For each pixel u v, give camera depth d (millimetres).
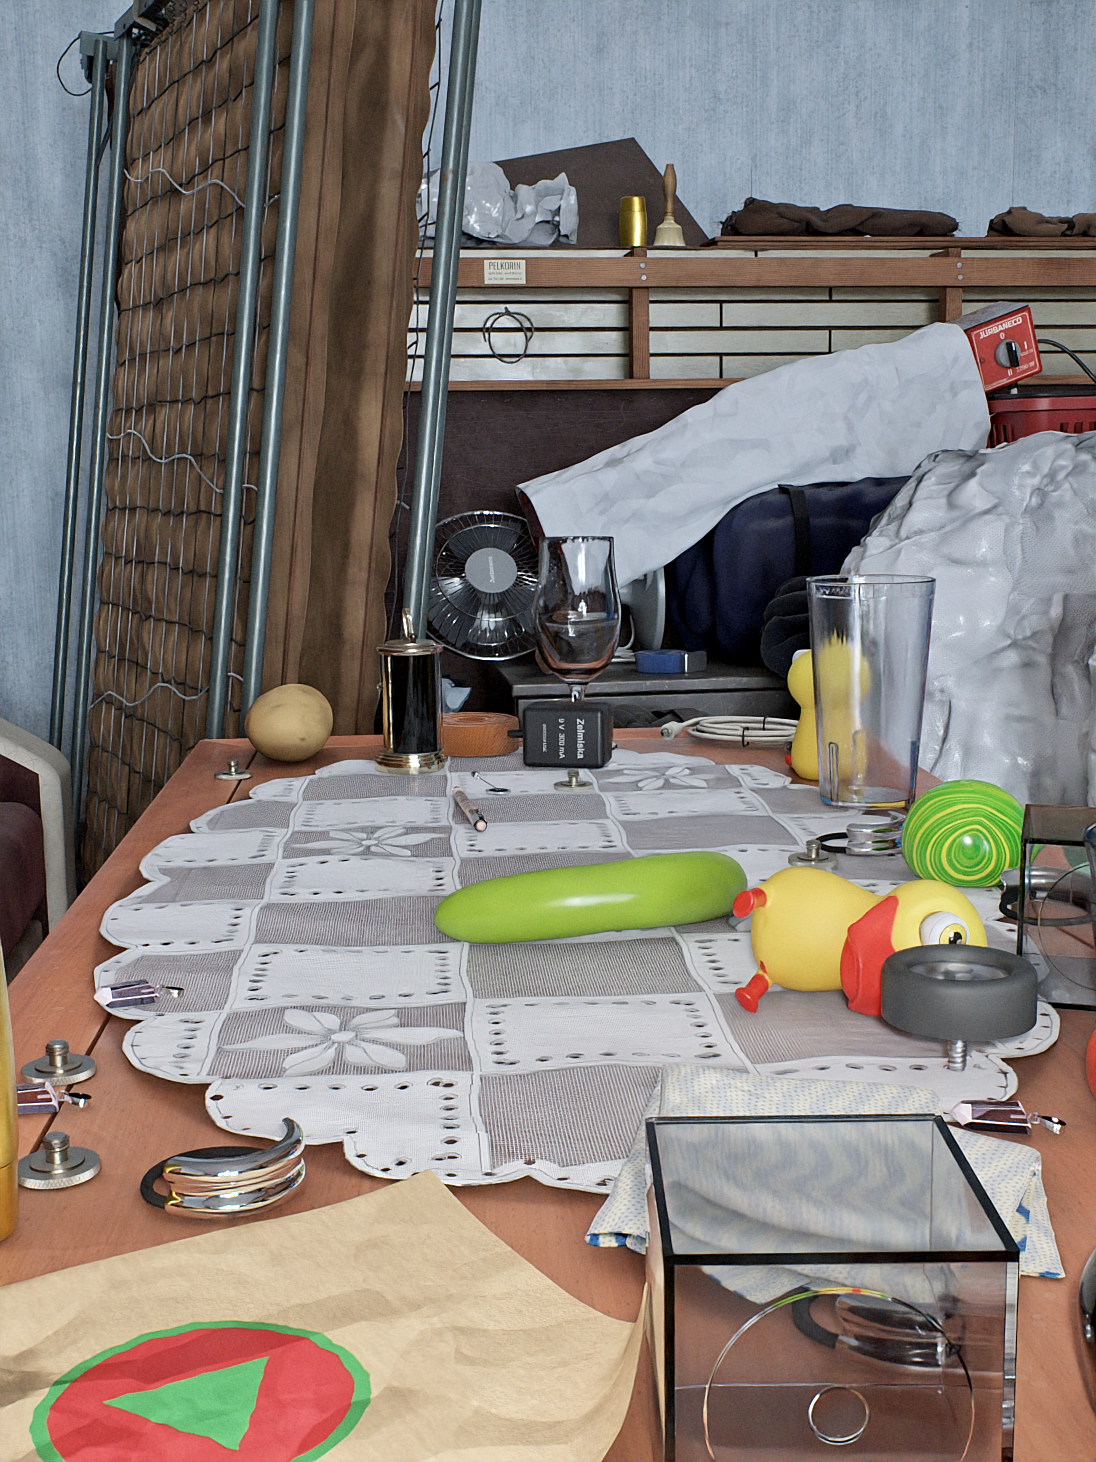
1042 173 3370
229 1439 431
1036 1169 580
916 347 2594
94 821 2577
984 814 947
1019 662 1952
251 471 1952
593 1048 705
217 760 1419
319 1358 471
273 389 1838
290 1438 431
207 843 1100
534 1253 534
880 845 1031
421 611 1990
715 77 3253
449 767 1357
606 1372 447
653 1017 744
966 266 2810
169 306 2338
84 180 3125
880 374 2577
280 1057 704
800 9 3255
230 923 907
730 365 2897
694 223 3119
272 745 1376
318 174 1865
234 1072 689
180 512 2201
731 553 2524
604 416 2776
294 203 1820
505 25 3185
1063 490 1988
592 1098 652
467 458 2756
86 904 962
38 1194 582
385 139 1903
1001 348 2619
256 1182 559
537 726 1341
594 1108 643
